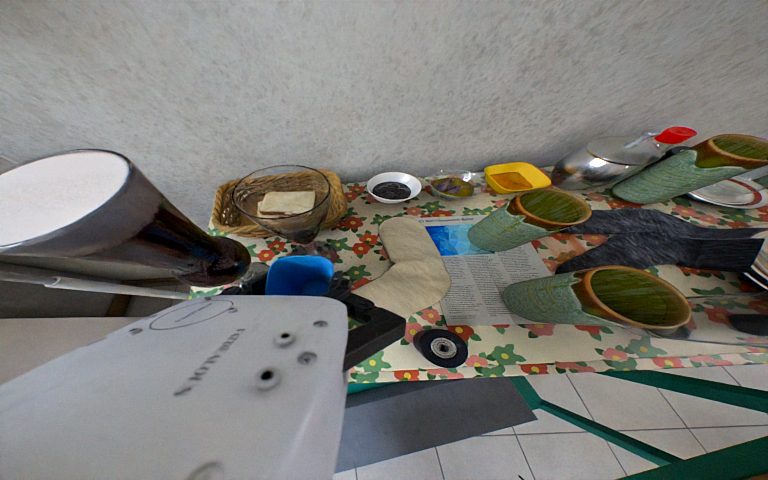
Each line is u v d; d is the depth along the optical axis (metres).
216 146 0.270
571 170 0.277
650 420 0.683
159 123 0.235
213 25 0.159
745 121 0.281
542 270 0.246
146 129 0.241
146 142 0.258
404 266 0.245
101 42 0.165
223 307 0.082
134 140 0.254
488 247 0.247
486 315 0.224
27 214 0.074
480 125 0.262
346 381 0.065
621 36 0.181
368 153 0.298
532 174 0.306
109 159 0.090
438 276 0.248
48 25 0.155
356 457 0.511
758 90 0.238
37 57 0.172
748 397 0.266
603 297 0.180
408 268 0.247
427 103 0.230
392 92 0.216
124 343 0.058
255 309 0.078
